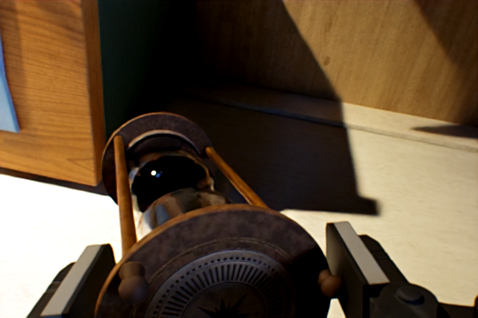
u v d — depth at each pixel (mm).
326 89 962
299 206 610
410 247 564
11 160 554
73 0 421
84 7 428
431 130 898
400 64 904
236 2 888
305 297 122
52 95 488
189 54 936
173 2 734
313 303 123
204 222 103
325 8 866
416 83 921
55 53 457
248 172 671
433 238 588
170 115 238
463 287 511
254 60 951
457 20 838
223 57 959
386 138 862
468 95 917
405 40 875
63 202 543
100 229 509
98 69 490
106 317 102
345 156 767
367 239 122
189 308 109
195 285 108
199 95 892
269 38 918
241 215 106
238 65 964
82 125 504
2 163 560
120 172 168
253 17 899
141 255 100
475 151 861
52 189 564
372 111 947
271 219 109
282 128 833
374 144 829
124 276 96
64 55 457
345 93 960
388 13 851
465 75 894
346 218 600
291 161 722
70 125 507
